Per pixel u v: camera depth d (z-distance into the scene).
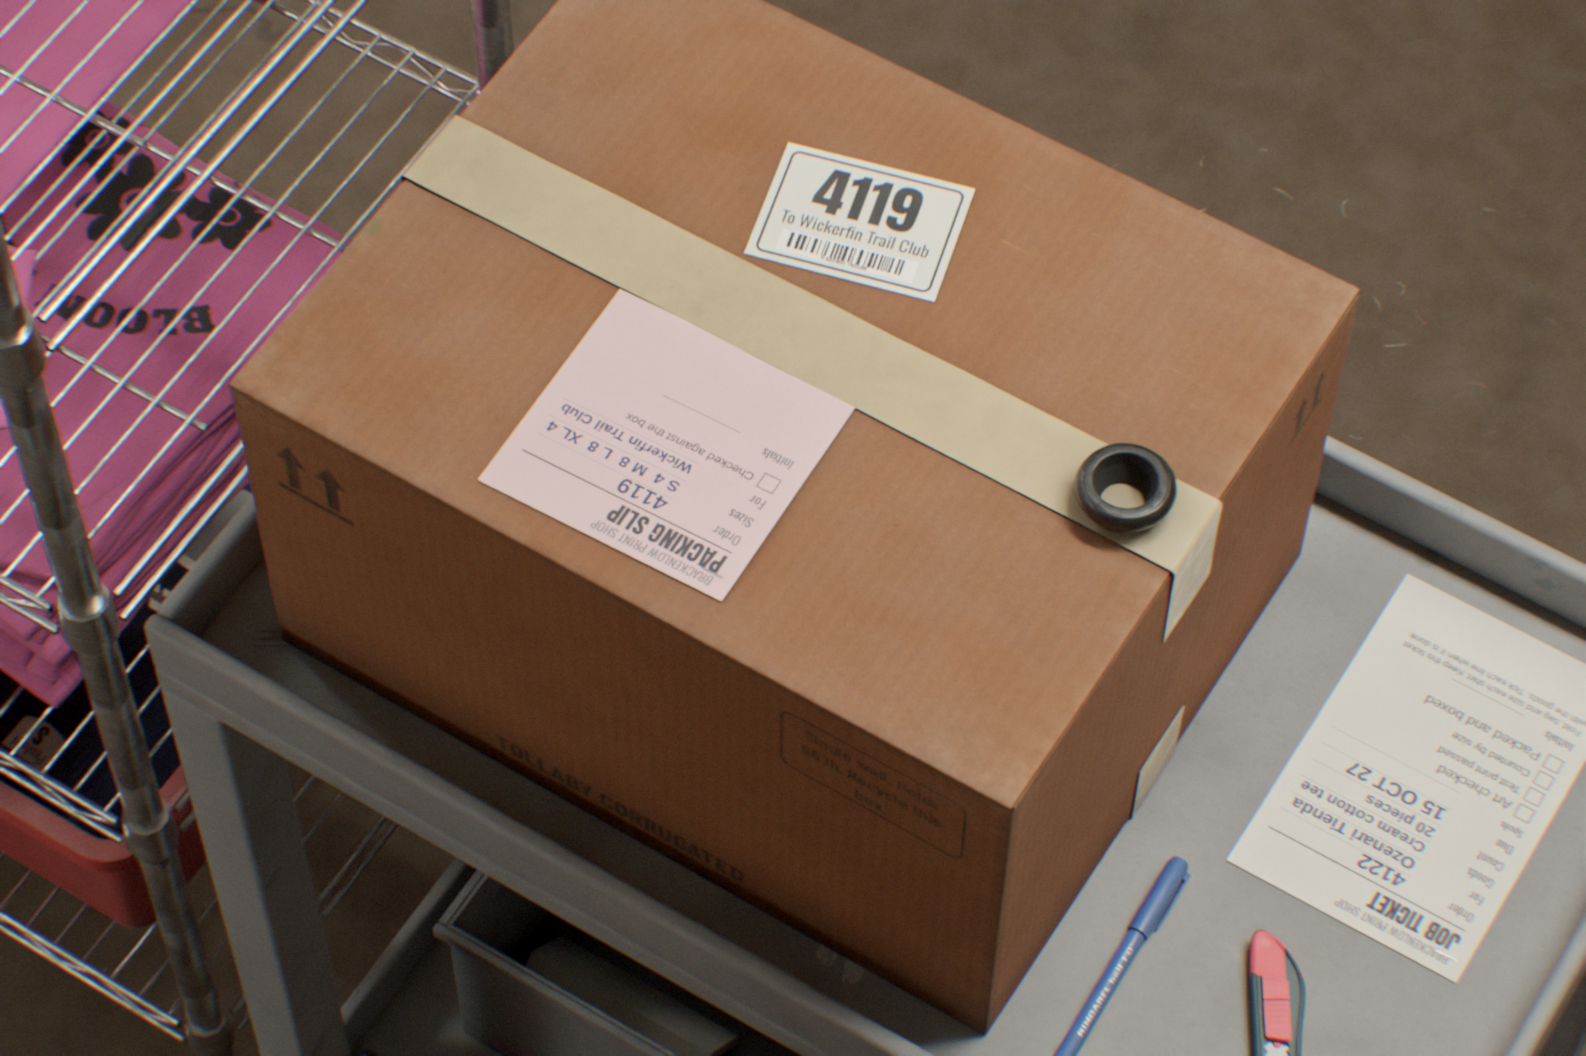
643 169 1.956
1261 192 3.269
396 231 1.935
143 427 2.404
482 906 2.557
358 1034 2.646
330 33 2.060
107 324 2.443
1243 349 1.896
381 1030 2.662
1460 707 2.074
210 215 2.493
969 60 3.348
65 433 2.399
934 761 1.766
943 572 1.823
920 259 1.924
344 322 1.903
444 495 1.846
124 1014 2.839
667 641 1.824
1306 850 2.026
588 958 2.670
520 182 1.949
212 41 2.024
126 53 2.364
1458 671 2.087
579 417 1.870
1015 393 1.879
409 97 3.323
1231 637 2.049
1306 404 1.929
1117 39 3.362
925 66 3.344
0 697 2.730
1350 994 1.981
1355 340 3.183
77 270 2.278
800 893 1.958
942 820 1.804
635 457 1.857
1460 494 3.099
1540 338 3.186
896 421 1.869
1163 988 1.982
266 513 1.976
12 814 2.514
